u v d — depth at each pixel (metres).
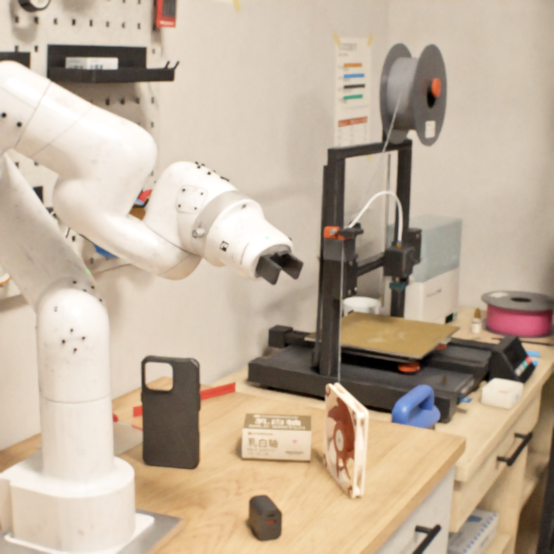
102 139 0.916
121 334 1.553
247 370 1.885
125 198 0.943
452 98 2.364
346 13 2.172
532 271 2.343
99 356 0.967
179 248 0.962
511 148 2.313
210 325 1.802
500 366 1.790
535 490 2.395
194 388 1.233
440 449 1.344
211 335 1.810
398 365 1.730
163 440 1.255
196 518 1.118
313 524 1.110
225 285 1.834
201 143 1.696
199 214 0.935
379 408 1.683
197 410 1.239
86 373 0.961
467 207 2.398
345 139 2.247
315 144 2.108
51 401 0.969
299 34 1.976
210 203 0.933
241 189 1.843
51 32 1.276
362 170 2.363
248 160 1.853
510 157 2.318
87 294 0.986
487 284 2.409
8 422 1.329
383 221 2.520
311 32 2.024
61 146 0.908
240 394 1.566
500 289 2.394
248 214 0.940
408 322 1.902
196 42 1.638
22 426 1.357
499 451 1.660
